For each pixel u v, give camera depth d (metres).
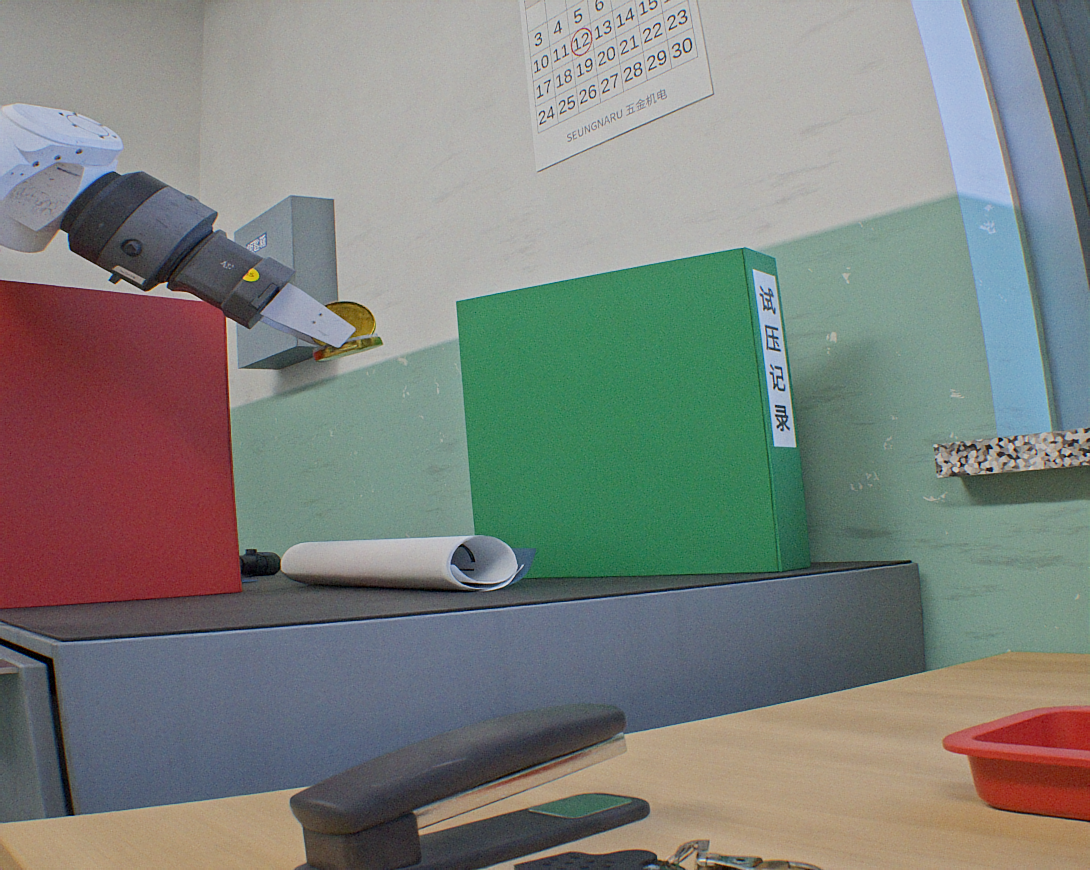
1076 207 0.892
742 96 1.073
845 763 0.507
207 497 0.970
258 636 0.607
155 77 2.305
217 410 0.990
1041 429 0.895
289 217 1.762
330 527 1.810
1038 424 0.893
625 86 1.213
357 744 0.628
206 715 0.584
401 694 0.647
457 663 0.670
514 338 1.025
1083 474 0.797
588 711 0.433
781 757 0.533
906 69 0.912
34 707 0.549
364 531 1.715
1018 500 0.843
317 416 1.845
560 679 0.707
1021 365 0.891
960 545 0.887
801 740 0.571
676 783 0.495
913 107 0.910
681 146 1.147
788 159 1.029
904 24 0.909
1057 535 0.814
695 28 1.119
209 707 0.586
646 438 0.944
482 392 1.043
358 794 0.357
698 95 1.121
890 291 0.941
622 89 1.217
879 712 0.631
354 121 1.748
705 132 1.118
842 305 0.985
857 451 0.974
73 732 0.545
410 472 1.600
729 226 1.095
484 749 0.390
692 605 0.772
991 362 0.867
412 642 0.656
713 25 1.101
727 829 0.410
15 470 0.842
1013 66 0.922
